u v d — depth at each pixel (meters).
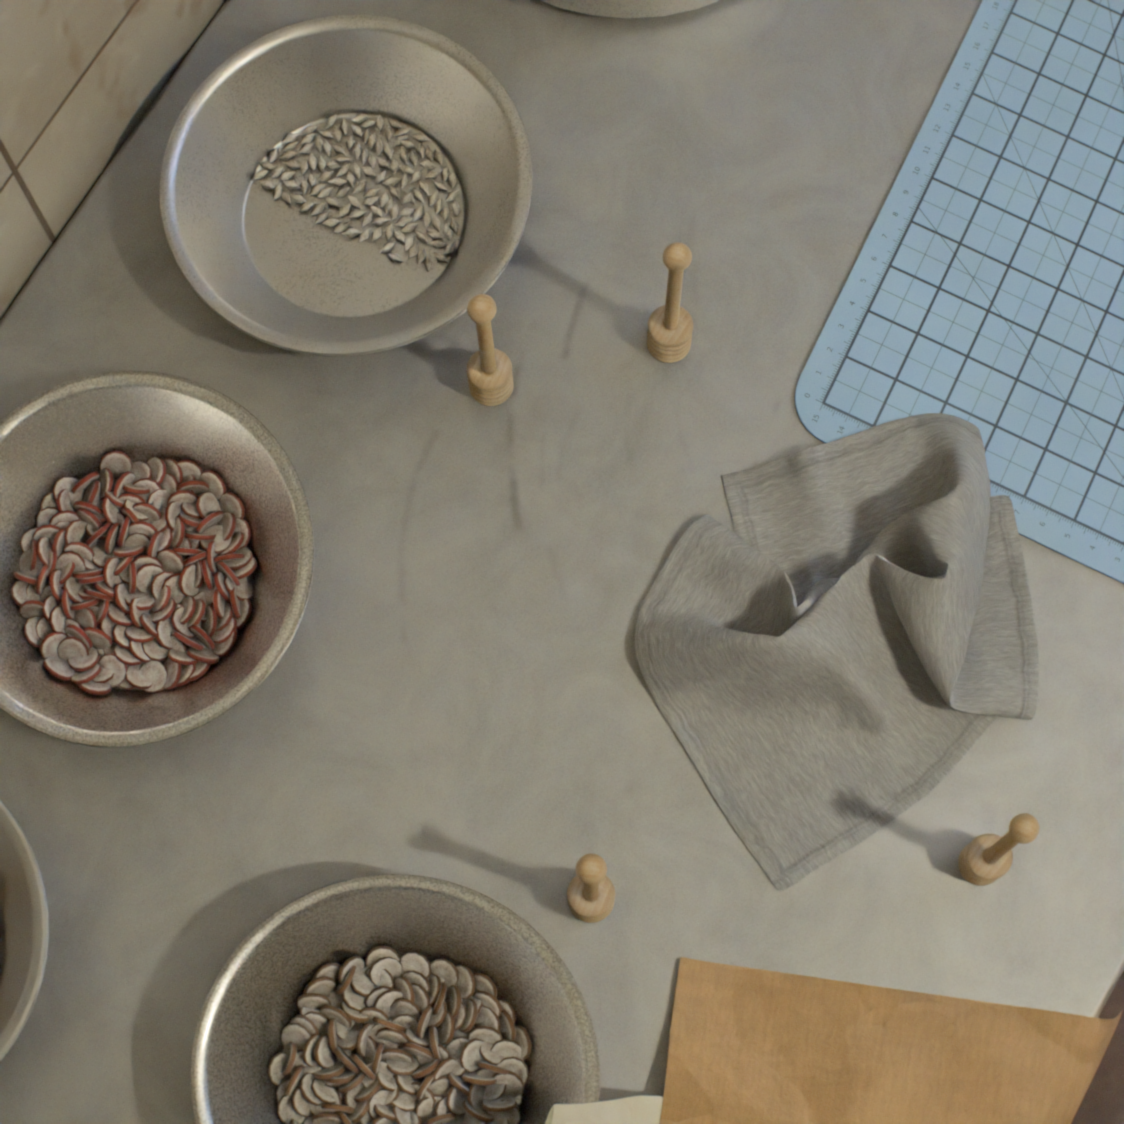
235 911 1.011
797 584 1.045
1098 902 1.010
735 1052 0.992
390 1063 0.983
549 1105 0.968
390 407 1.069
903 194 1.092
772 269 1.085
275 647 0.995
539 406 1.069
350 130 1.101
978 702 1.016
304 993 0.990
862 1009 0.997
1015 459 1.058
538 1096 0.976
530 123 1.105
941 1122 0.983
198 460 1.049
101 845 1.019
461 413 1.068
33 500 1.045
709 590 1.043
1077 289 1.079
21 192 1.034
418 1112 0.977
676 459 1.062
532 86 1.110
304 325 1.053
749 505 1.054
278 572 1.022
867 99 1.108
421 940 0.992
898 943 1.006
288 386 1.072
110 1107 0.989
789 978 1.001
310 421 1.068
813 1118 0.984
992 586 1.043
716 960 1.005
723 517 1.055
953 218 1.089
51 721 0.989
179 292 1.084
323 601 1.046
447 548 1.052
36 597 1.039
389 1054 0.981
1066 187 1.093
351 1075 0.980
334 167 1.093
